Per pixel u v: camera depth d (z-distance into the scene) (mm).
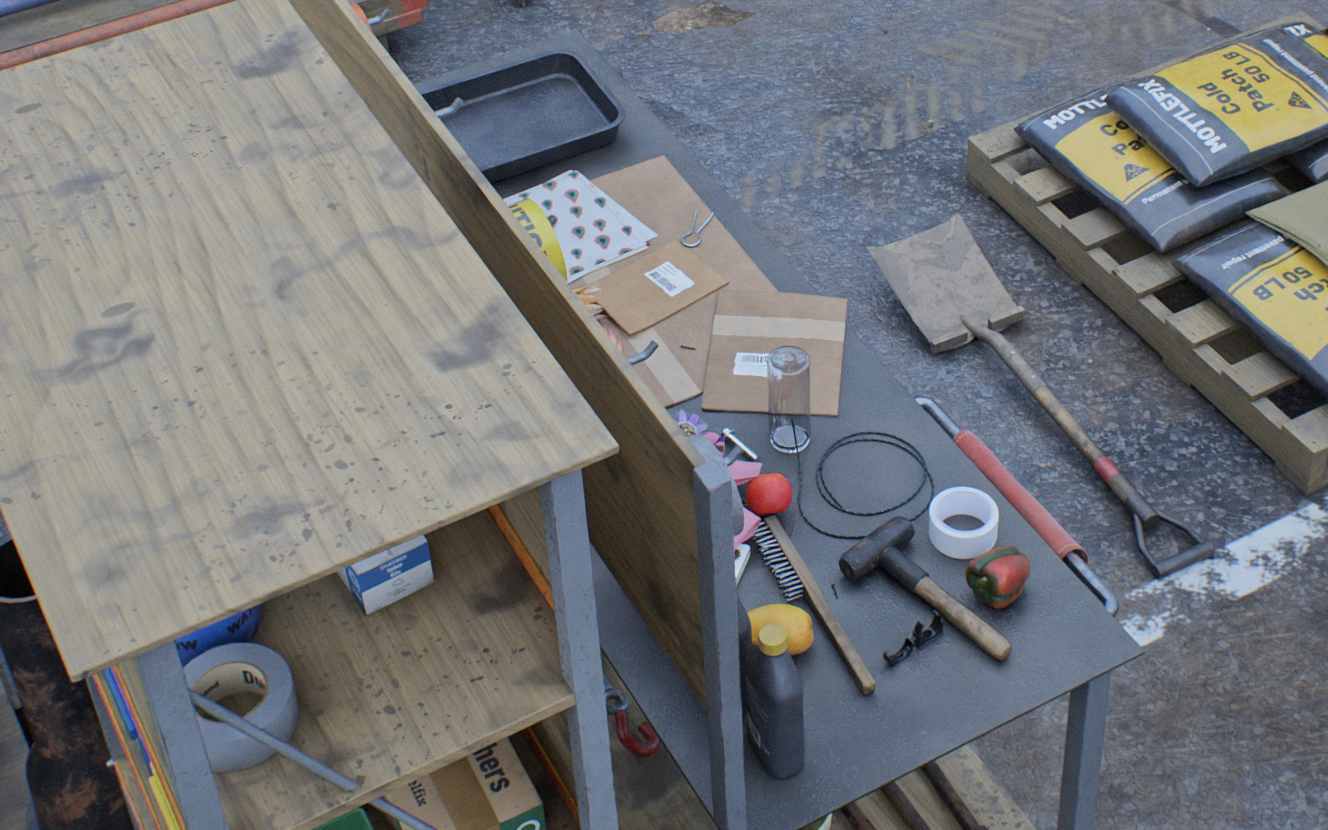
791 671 2771
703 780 2870
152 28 2711
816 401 3412
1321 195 4828
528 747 2795
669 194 3827
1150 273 4762
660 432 2491
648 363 3488
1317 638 4128
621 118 3929
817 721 2939
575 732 2412
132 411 2180
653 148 3940
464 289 2312
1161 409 4611
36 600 3330
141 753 2807
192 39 2690
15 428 2165
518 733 2813
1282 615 4172
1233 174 4835
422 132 2986
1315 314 4512
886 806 3501
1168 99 4949
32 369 2231
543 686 2367
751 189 5226
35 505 2084
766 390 3432
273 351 2243
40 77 2633
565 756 2660
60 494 2094
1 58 5241
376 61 3078
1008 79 5553
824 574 3140
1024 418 4599
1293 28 5321
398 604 2462
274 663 2340
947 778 3540
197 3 5417
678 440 2455
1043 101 5477
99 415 2176
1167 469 4475
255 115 2564
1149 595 4216
